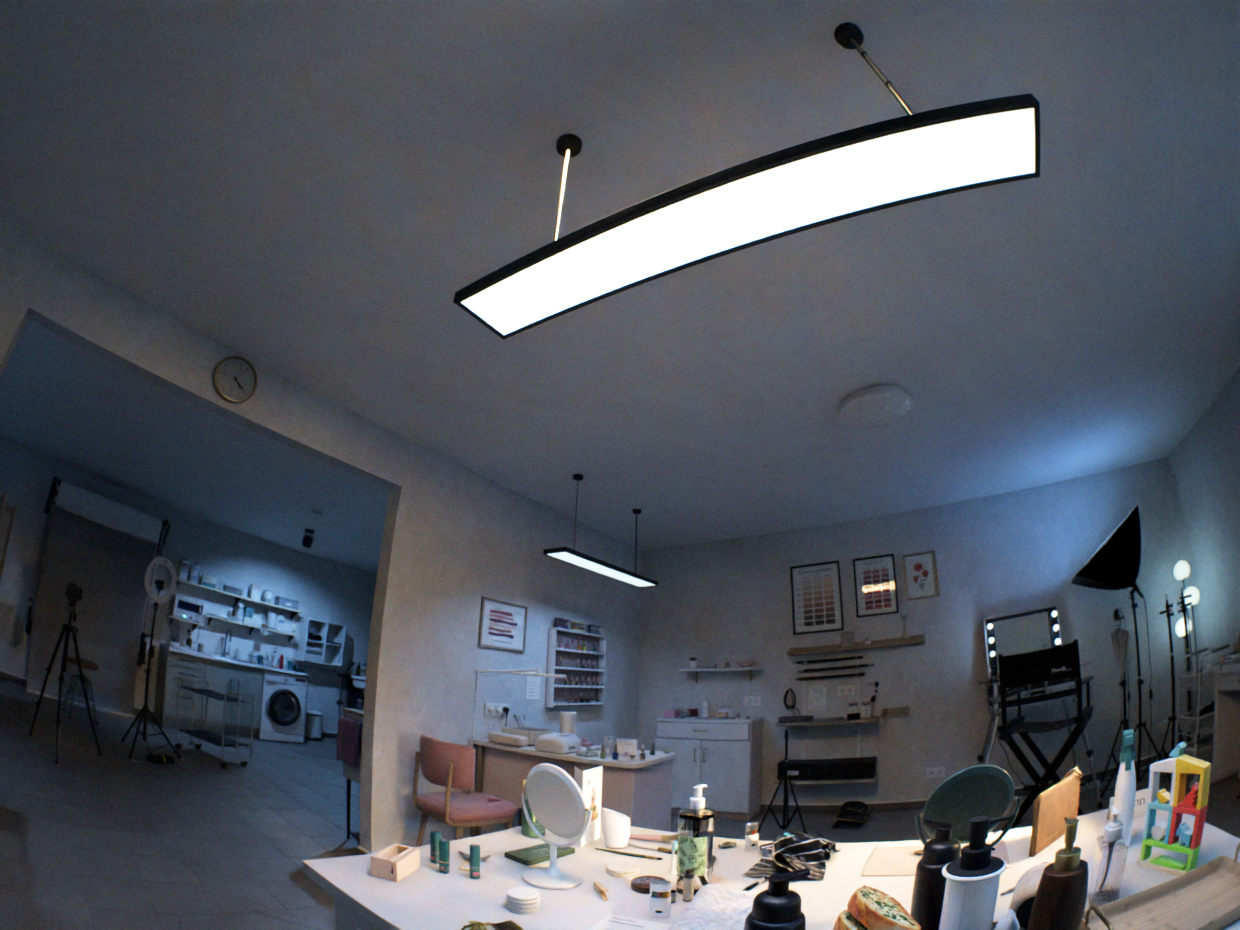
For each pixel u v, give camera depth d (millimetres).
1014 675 2288
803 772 3516
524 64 1018
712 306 1896
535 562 3865
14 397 2284
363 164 1272
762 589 4506
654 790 2489
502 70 1031
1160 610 2433
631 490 3728
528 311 1115
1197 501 2233
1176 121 622
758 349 2130
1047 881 318
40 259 1169
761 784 3862
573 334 2093
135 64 710
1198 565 2224
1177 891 210
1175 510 2545
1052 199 1132
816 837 854
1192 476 2290
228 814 2219
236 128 1051
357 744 2500
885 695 3606
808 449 3006
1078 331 1686
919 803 3101
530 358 2258
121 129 892
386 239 1574
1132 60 551
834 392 2403
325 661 6265
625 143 1253
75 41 515
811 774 3478
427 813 2228
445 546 3149
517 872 849
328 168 1265
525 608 3660
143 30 623
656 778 2528
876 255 1554
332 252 1605
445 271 1740
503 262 1707
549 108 1147
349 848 2294
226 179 1217
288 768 3811
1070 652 2011
